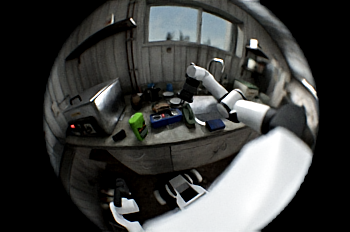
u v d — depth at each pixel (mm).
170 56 670
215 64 792
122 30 349
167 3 288
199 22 508
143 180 866
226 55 721
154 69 720
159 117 463
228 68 841
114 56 503
